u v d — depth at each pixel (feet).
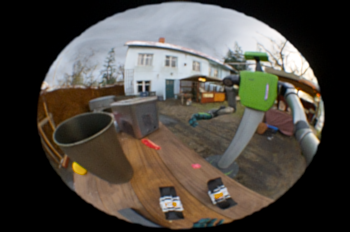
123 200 0.280
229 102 2.264
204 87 25.194
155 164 1.048
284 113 4.039
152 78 17.755
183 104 16.004
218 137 5.478
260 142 4.299
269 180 1.135
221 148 4.314
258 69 1.048
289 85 0.600
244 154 3.526
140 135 1.624
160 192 0.522
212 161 2.967
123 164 0.578
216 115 1.725
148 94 18.576
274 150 3.046
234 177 2.192
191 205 0.359
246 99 1.474
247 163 2.821
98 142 0.323
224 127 6.967
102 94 13.469
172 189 0.567
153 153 1.288
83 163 0.224
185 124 7.537
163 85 19.895
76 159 0.187
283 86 0.731
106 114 0.661
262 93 1.142
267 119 5.701
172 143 1.602
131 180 0.673
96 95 11.388
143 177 0.772
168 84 20.902
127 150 1.269
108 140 0.410
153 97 1.713
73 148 0.174
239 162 3.030
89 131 0.698
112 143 0.455
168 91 21.789
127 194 0.412
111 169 0.413
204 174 0.871
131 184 0.615
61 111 2.364
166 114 10.093
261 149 3.572
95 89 10.822
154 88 19.121
